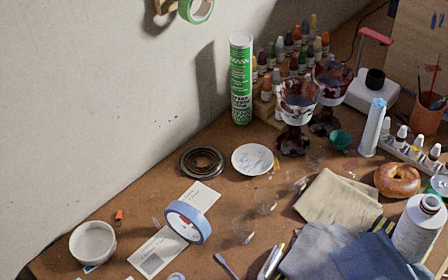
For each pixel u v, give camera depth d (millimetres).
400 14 1031
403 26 1044
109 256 835
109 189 930
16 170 719
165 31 829
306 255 815
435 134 1043
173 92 935
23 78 647
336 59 1256
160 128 961
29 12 602
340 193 922
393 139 1020
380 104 921
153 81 872
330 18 1311
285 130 1067
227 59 1022
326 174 944
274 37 1128
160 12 770
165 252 850
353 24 1382
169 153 1031
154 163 1006
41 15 619
